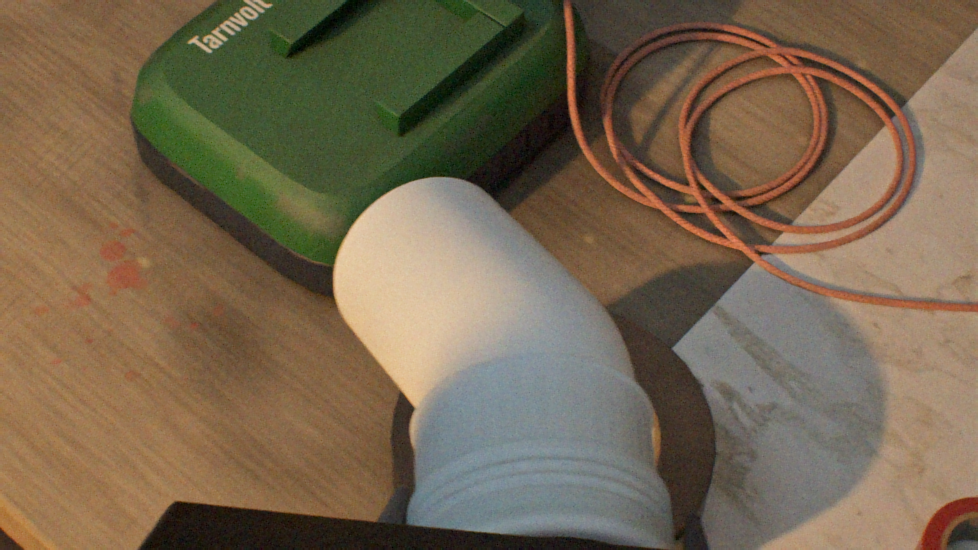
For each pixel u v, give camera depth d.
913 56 0.824
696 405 0.655
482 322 0.413
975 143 0.793
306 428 0.704
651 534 0.379
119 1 0.834
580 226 0.764
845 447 0.702
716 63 0.819
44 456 0.694
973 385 0.719
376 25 0.753
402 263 0.441
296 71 0.738
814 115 0.798
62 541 0.673
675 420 0.652
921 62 0.822
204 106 0.726
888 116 0.797
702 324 0.734
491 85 0.736
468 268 0.428
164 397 0.711
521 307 0.414
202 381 0.716
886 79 0.815
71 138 0.786
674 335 0.733
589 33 0.828
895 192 0.776
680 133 0.790
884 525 0.682
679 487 0.636
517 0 0.763
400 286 0.438
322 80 0.735
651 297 0.743
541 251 0.441
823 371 0.722
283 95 0.730
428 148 0.718
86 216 0.762
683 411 0.654
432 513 0.386
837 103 0.806
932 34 0.833
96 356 0.721
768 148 0.790
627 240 0.760
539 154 0.786
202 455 0.696
